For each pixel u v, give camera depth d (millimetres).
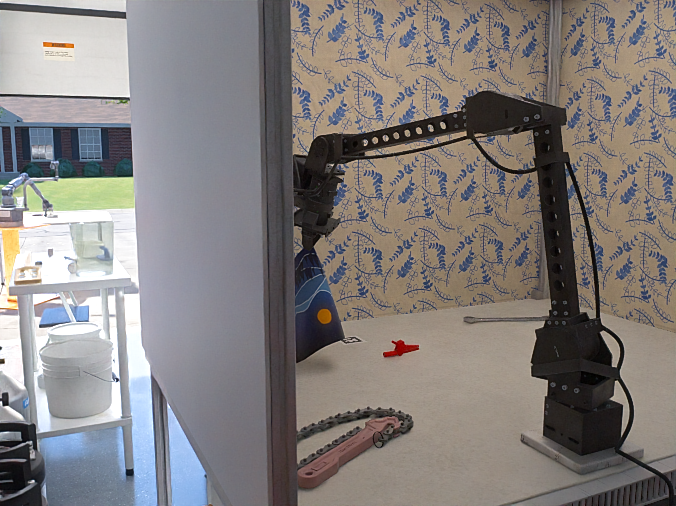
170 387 1246
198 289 961
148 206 1350
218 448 911
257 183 671
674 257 1680
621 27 1783
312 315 1398
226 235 796
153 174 1266
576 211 1981
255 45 648
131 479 2690
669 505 913
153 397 1582
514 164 2009
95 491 2591
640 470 956
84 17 4479
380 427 1069
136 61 1379
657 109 1697
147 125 1296
